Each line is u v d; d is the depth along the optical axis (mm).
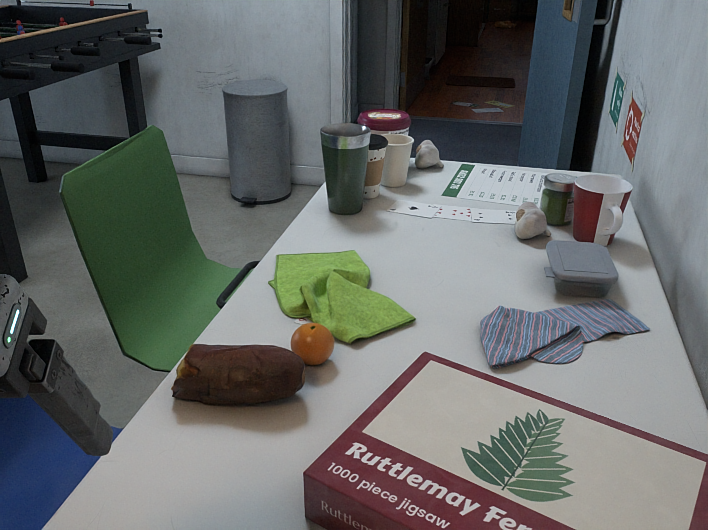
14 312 265
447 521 512
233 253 2725
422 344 827
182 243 1513
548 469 562
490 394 652
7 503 958
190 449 658
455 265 1022
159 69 3369
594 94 2374
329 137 1126
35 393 296
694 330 933
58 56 2337
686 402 729
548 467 564
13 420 1023
